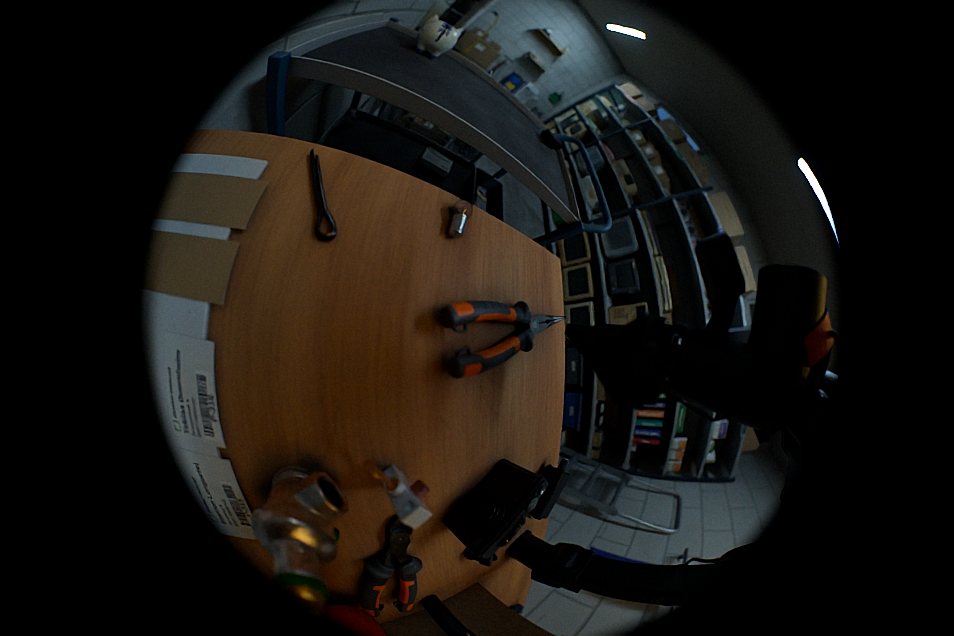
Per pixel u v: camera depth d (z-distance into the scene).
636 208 1.336
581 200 2.312
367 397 0.121
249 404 0.057
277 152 0.066
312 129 0.262
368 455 0.110
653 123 1.056
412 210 0.163
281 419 0.072
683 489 0.618
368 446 0.112
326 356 0.105
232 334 0.055
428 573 0.093
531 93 2.329
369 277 0.134
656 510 0.565
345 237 0.121
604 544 0.469
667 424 1.253
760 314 0.051
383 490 0.108
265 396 0.067
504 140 0.314
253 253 0.068
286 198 0.082
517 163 0.299
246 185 0.051
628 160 1.741
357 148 0.390
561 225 2.158
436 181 0.596
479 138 0.244
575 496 0.856
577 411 1.611
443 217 0.188
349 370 0.116
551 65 1.710
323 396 0.099
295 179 0.085
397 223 0.153
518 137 0.362
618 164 1.450
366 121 0.395
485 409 0.197
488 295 0.219
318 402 0.095
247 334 0.065
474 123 0.256
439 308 0.175
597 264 2.111
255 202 0.061
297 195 0.089
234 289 0.058
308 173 0.092
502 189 0.729
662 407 1.059
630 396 0.089
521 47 1.390
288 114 0.129
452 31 0.125
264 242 0.074
